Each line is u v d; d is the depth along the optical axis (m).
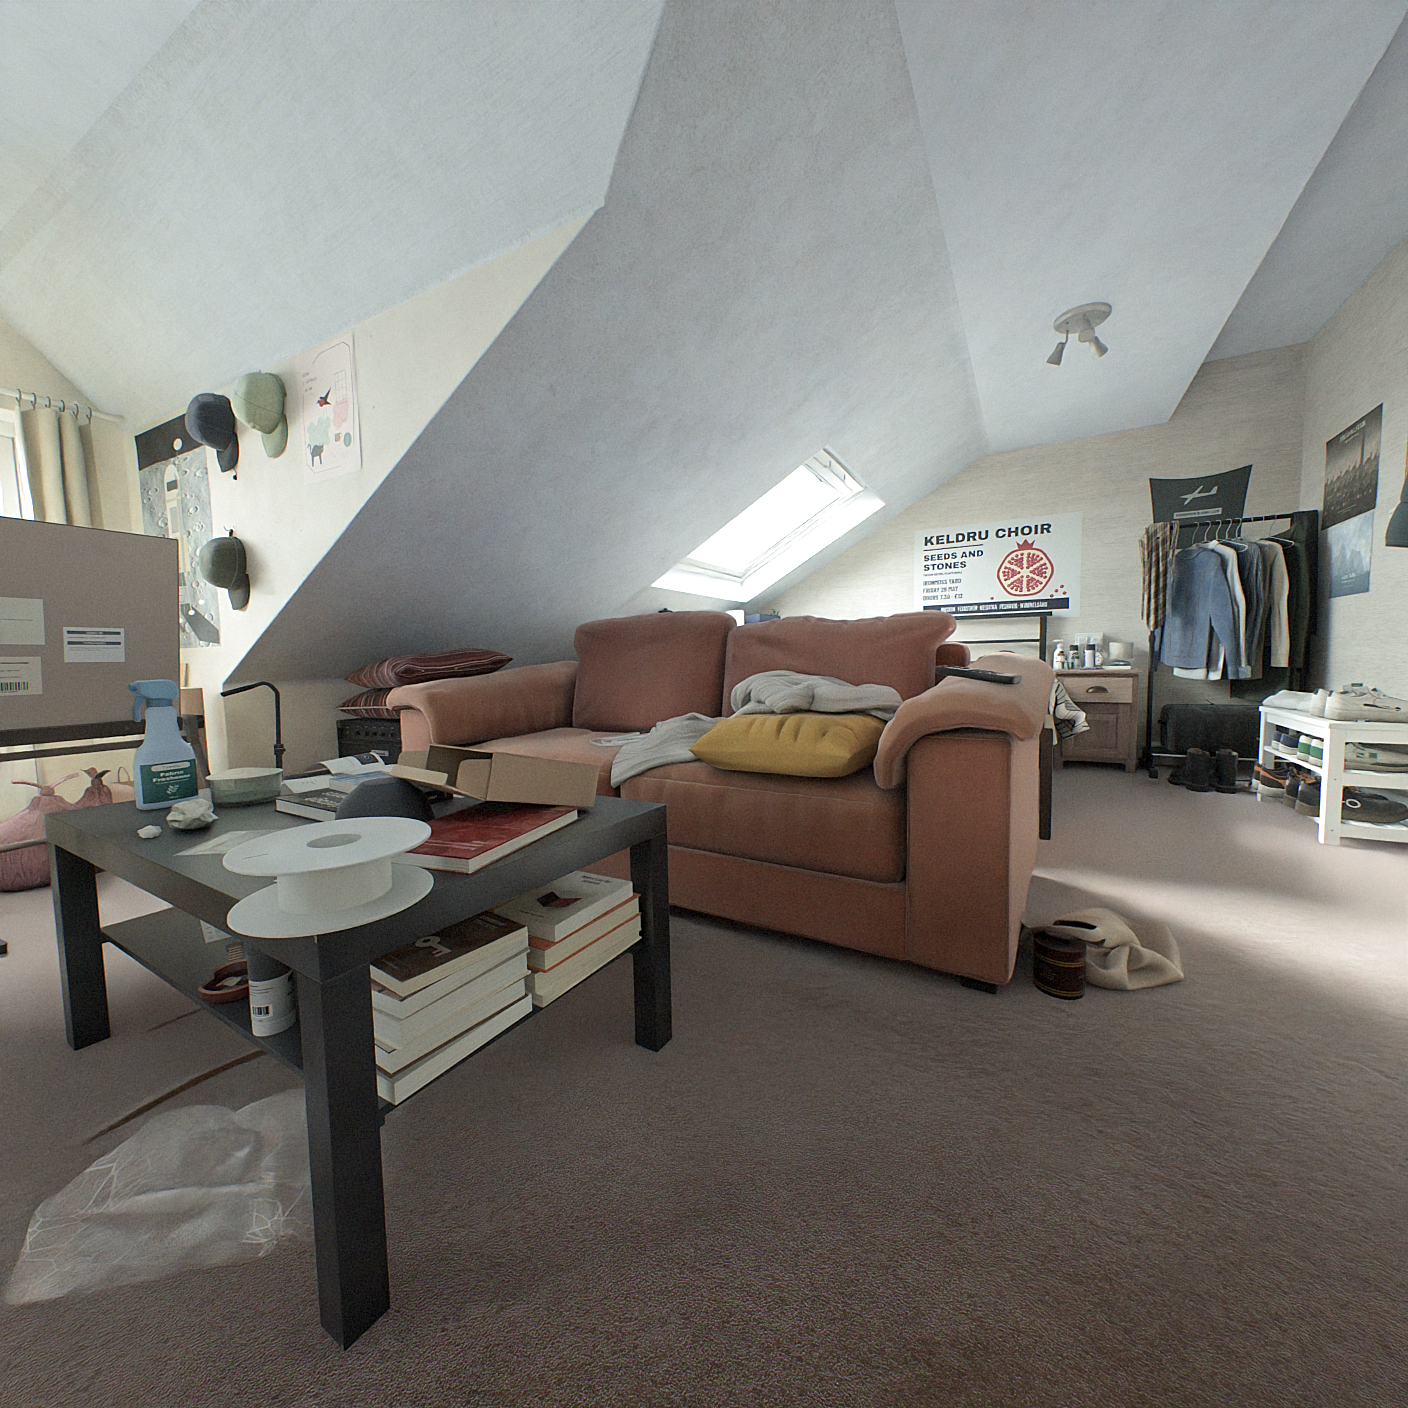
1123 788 3.107
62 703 1.809
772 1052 1.092
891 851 1.311
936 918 1.251
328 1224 0.631
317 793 1.138
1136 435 3.655
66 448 2.327
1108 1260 0.712
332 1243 0.629
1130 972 1.302
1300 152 1.650
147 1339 0.651
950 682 1.420
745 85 1.270
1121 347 2.681
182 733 2.088
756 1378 0.602
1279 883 1.826
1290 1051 1.071
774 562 4.458
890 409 2.864
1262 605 3.051
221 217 1.692
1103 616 3.803
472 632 2.952
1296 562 3.026
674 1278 0.699
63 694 1.807
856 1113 0.943
